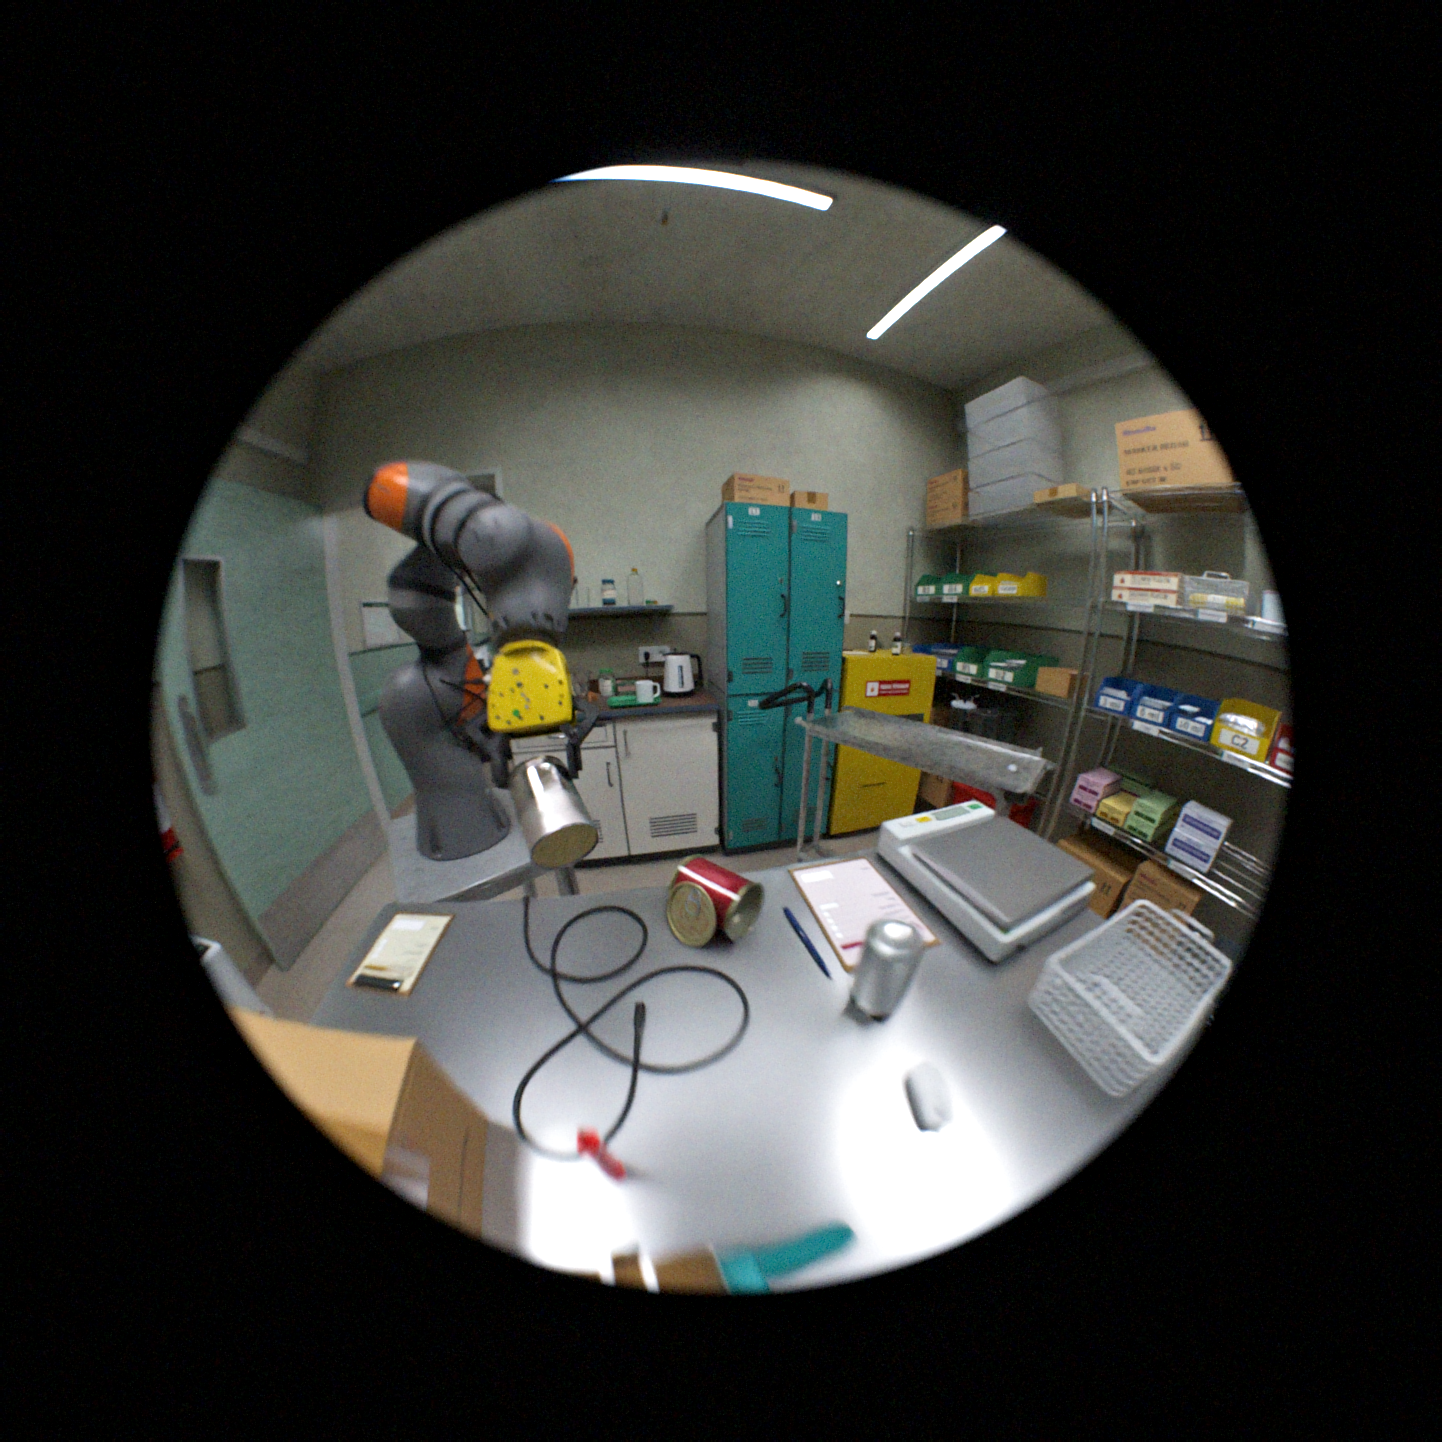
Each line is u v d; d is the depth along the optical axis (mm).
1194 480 600
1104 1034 258
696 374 1598
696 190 626
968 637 2272
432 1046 295
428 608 605
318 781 1384
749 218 774
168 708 549
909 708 1959
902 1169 197
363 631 1939
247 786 929
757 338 1584
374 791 1899
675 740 1735
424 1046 291
